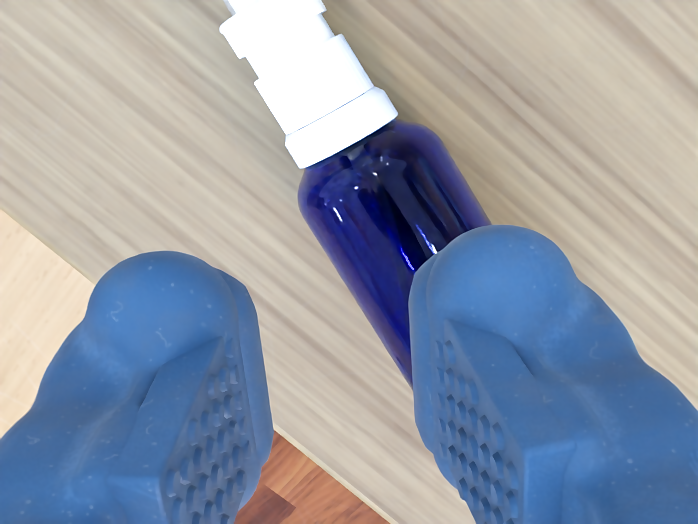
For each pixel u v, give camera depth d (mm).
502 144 246
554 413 116
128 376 129
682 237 248
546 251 132
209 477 126
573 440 112
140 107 254
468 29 237
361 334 268
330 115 222
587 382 123
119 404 125
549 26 235
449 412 136
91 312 134
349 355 271
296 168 254
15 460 117
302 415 279
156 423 119
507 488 119
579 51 236
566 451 112
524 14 234
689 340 257
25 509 112
